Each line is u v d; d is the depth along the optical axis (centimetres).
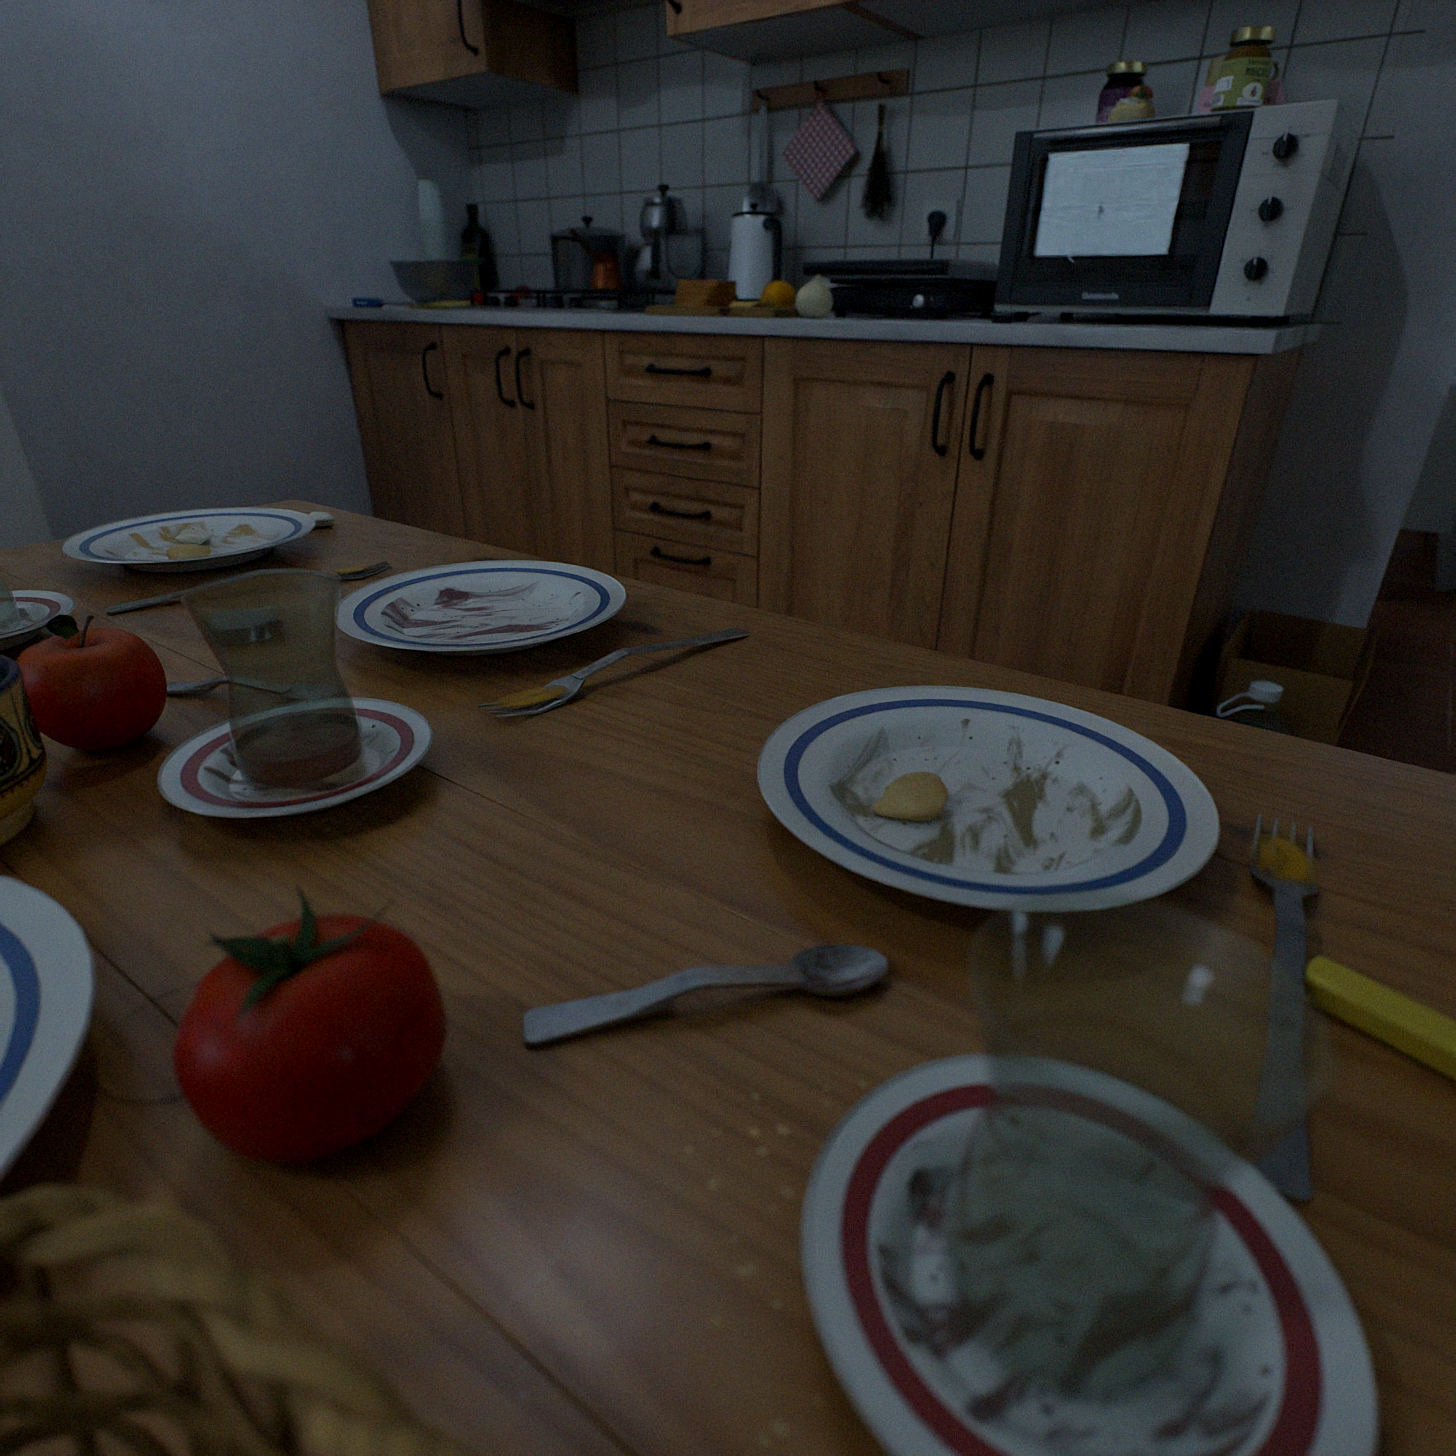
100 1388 18.5
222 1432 13.7
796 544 194.4
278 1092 21.1
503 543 253.1
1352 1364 17.7
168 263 225.6
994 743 43.6
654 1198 22.5
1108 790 39.0
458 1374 18.8
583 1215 22.1
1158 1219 21.4
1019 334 149.6
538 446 230.5
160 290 225.8
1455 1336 19.6
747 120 224.7
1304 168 131.5
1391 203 160.1
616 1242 21.5
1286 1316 18.6
